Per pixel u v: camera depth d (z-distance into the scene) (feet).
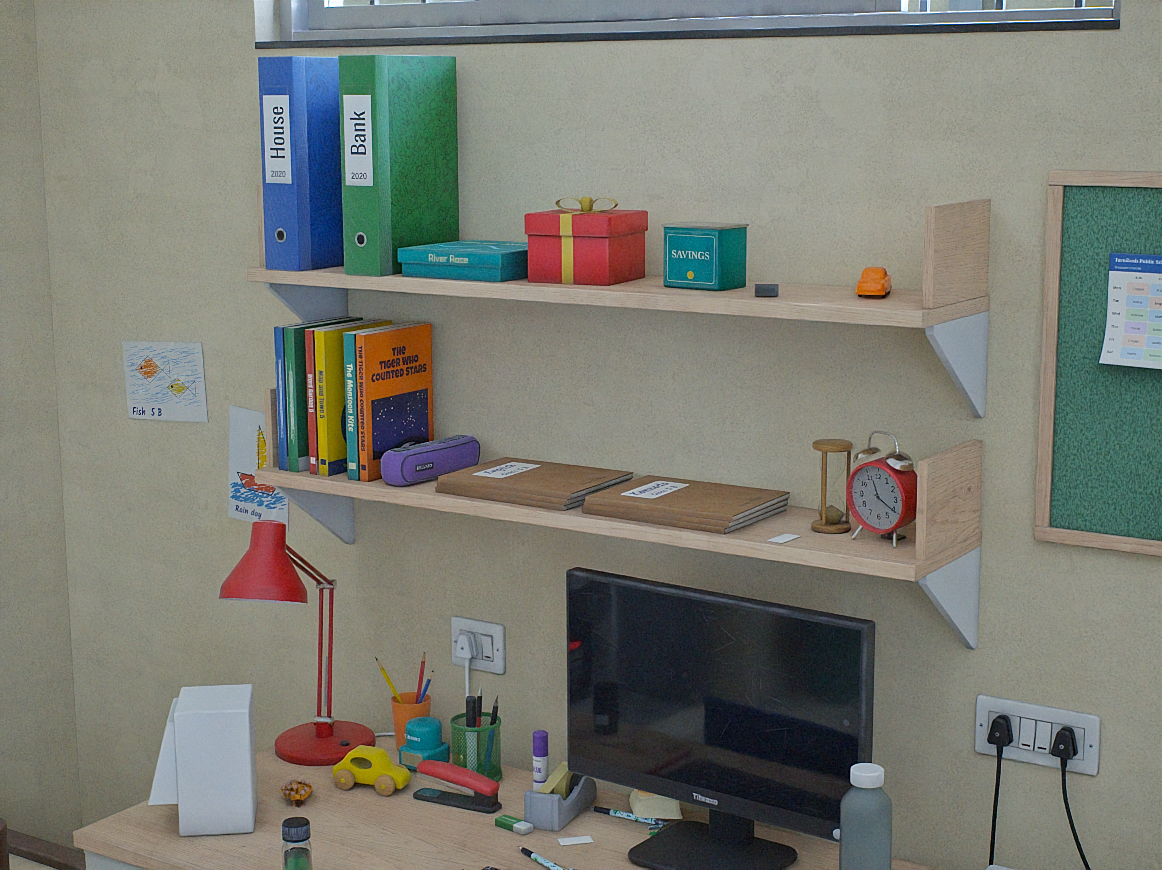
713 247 8.401
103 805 12.191
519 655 10.056
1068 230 7.964
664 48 8.975
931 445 8.522
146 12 10.857
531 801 9.122
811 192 8.660
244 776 9.045
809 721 8.238
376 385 9.535
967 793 8.696
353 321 10.067
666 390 9.272
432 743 9.883
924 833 8.854
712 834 8.904
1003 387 8.285
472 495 9.172
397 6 10.234
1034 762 8.451
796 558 8.136
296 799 9.492
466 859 8.786
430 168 9.436
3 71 11.229
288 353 9.716
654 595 8.648
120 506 11.647
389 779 9.551
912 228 8.408
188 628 11.476
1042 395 8.122
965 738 8.657
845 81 8.478
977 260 8.075
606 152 9.250
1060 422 8.116
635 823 9.207
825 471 8.351
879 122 8.417
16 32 11.281
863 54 8.409
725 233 8.400
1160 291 7.782
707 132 8.916
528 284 8.774
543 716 10.030
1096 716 8.261
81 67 11.230
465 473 9.329
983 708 8.550
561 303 9.543
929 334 7.768
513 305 9.715
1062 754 8.285
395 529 10.409
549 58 9.351
